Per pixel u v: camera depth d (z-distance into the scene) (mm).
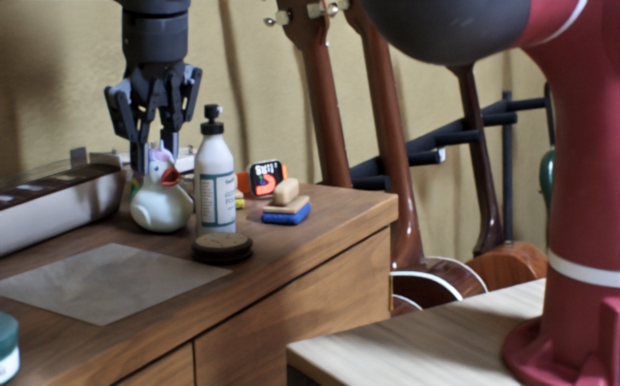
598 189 898
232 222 1272
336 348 1021
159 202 1284
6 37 1400
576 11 890
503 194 2580
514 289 1165
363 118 2277
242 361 1164
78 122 1530
